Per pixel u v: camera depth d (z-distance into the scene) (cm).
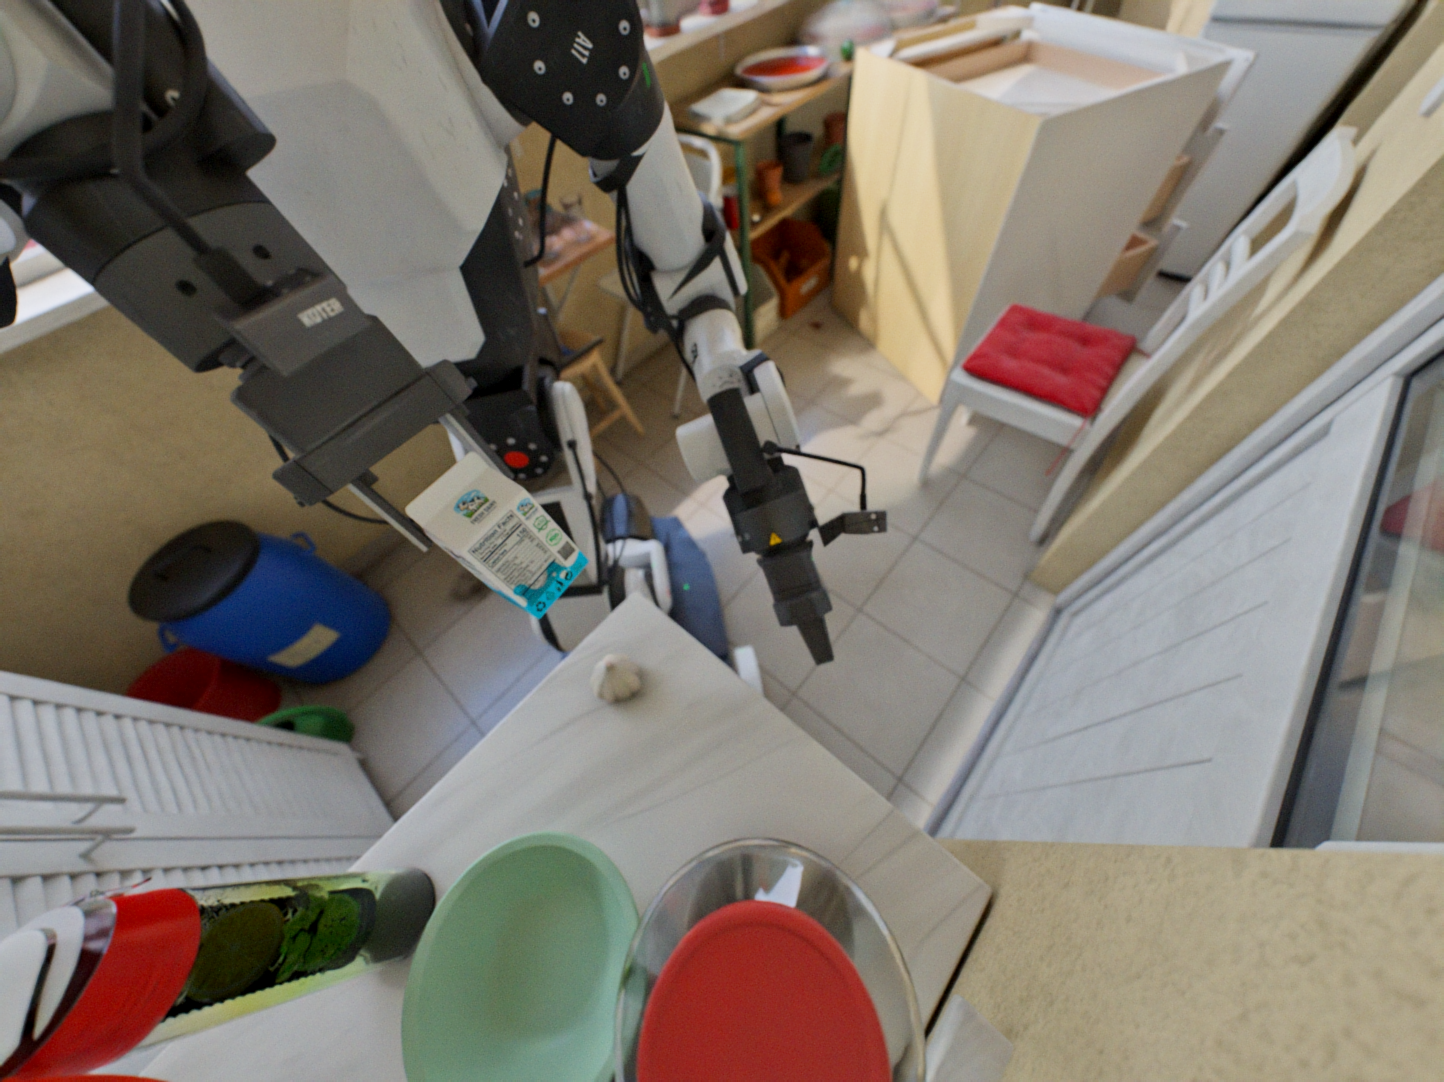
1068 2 351.2
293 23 28.7
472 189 36.8
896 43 155.4
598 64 34.9
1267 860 20.2
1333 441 63.4
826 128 202.4
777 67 169.4
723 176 188.6
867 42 170.7
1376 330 65.2
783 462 48.3
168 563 110.8
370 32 29.4
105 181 18.9
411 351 46.4
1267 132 167.8
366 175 33.6
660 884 41.0
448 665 146.8
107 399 104.6
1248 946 18.7
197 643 115.3
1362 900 16.2
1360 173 84.2
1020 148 118.4
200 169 20.8
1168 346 92.8
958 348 164.3
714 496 172.0
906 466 170.8
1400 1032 13.5
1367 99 146.9
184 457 119.0
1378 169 74.9
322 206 34.7
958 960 36.6
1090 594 120.8
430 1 32.7
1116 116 118.7
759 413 46.0
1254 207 236.2
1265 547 65.0
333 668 141.0
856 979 18.3
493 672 144.1
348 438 26.6
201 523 128.5
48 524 107.8
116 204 19.2
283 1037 38.0
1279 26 152.9
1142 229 175.2
